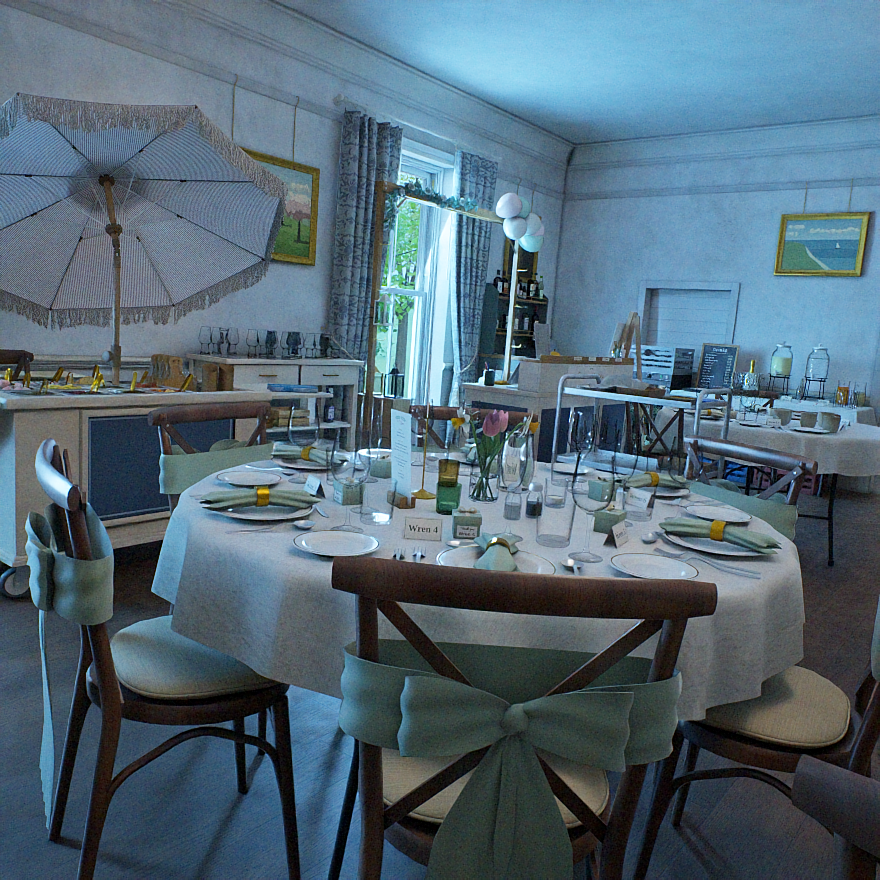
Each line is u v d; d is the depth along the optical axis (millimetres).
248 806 1854
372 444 5944
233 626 1378
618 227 8138
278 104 5412
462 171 6900
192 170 3468
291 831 1552
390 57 5905
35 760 1974
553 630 1200
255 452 2402
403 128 6412
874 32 4827
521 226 6640
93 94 4419
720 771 1471
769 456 2265
